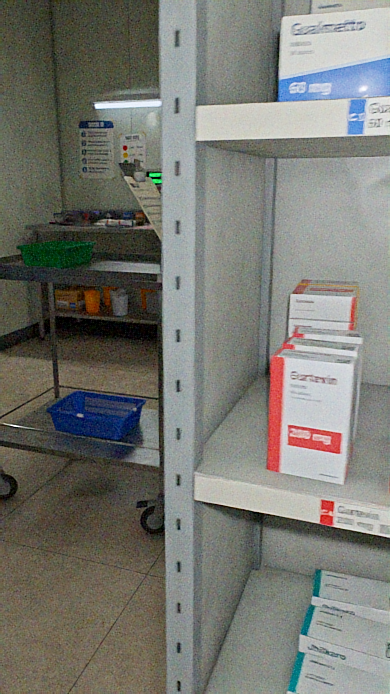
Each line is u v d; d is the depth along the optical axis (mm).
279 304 861
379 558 908
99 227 3988
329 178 794
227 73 601
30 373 3640
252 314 808
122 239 4636
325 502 534
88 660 1452
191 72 481
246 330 783
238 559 866
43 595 1677
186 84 485
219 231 625
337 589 796
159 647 1491
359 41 461
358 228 797
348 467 581
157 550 1879
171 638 638
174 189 511
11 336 4250
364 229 795
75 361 3892
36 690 1370
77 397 2331
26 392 3306
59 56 4436
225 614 817
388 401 773
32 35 4192
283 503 549
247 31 655
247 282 764
